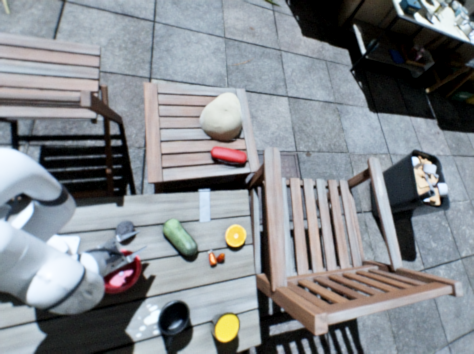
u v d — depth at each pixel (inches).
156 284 33.52
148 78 66.56
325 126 87.59
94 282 21.54
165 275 34.32
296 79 90.39
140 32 70.59
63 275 18.95
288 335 56.97
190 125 48.32
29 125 51.28
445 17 99.75
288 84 87.69
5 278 16.73
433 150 110.57
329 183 58.98
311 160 79.15
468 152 122.99
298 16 105.69
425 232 88.70
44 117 37.93
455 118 130.53
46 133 51.99
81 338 28.66
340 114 93.34
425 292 35.00
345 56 109.22
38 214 22.97
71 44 43.78
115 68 63.59
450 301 81.47
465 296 85.16
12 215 30.11
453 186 106.66
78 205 33.18
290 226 67.45
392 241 48.95
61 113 39.00
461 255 92.15
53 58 41.63
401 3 83.49
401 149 101.07
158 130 45.30
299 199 53.83
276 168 44.04
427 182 70.33
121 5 71.29
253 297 37.98
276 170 43.88
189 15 80.59
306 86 91.24
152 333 31.45
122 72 63.98
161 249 35.28
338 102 95.47
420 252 84.07
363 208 80.73
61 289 18.78
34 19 59.70
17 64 39.05
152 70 67.74
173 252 35.76
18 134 49.94
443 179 73.56
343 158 85.42
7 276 16.73
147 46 69.85
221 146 49.42
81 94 26.68
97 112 32.54
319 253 50.97
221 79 76.38
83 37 63.10
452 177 108.91
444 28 94.60
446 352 73.32
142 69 66.61
